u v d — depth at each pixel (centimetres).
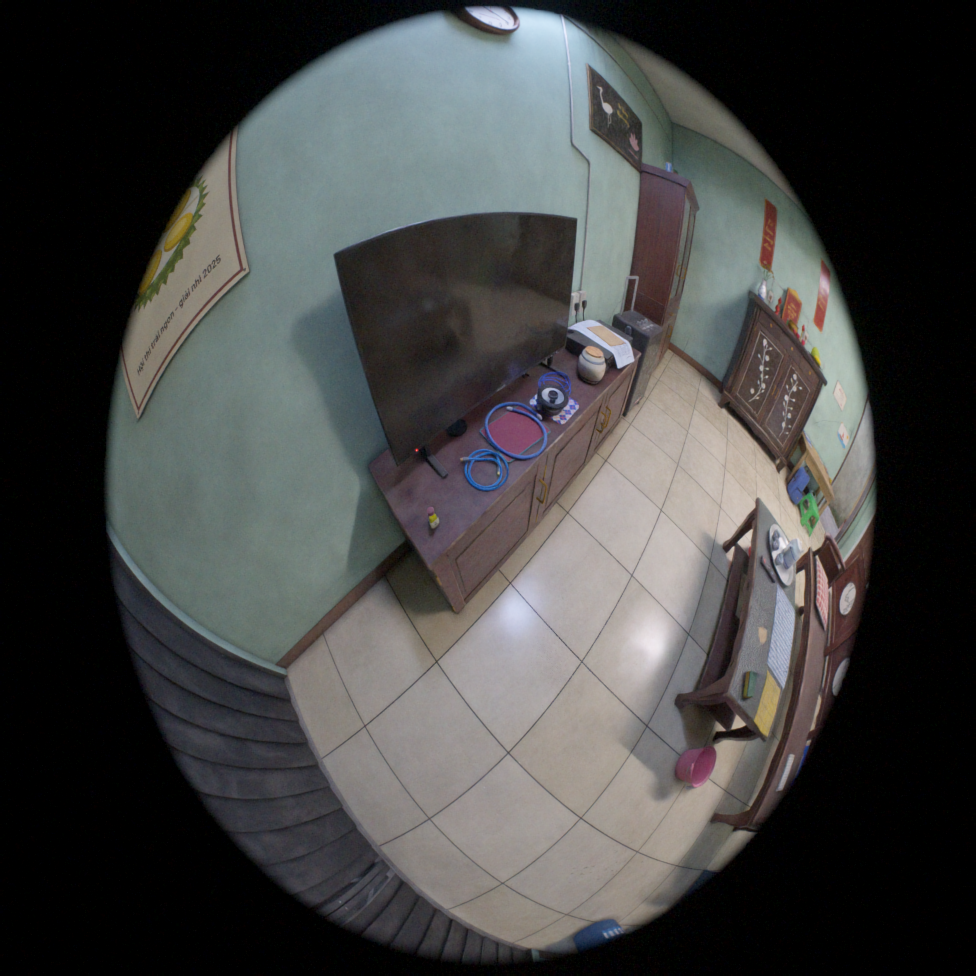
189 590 34.0
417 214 51.4
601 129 54.6
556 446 93.7
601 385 108.1
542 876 37.9
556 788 68.2
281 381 48.9
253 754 30.9
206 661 34.0
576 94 34.9
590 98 36.6
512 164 55.9
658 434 177.0
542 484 103.0
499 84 26.8
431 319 59.1
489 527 84.6
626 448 168.9
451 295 59.1
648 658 95.3
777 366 112.4
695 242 154.5
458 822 60.0
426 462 85.7
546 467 95.5
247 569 58.5
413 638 108.9
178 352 16.3
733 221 88.8
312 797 42.9
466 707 92.0
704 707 64.5
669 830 34.5
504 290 70.4
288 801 29.3
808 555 59.6
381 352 53.8
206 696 24.1
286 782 36.6
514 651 105.3
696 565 116.9
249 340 35.7
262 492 56.3
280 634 81.7
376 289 44.2
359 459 83.3
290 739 58.8
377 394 59.0
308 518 75.5
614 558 126.2
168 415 18.6
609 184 87.5
